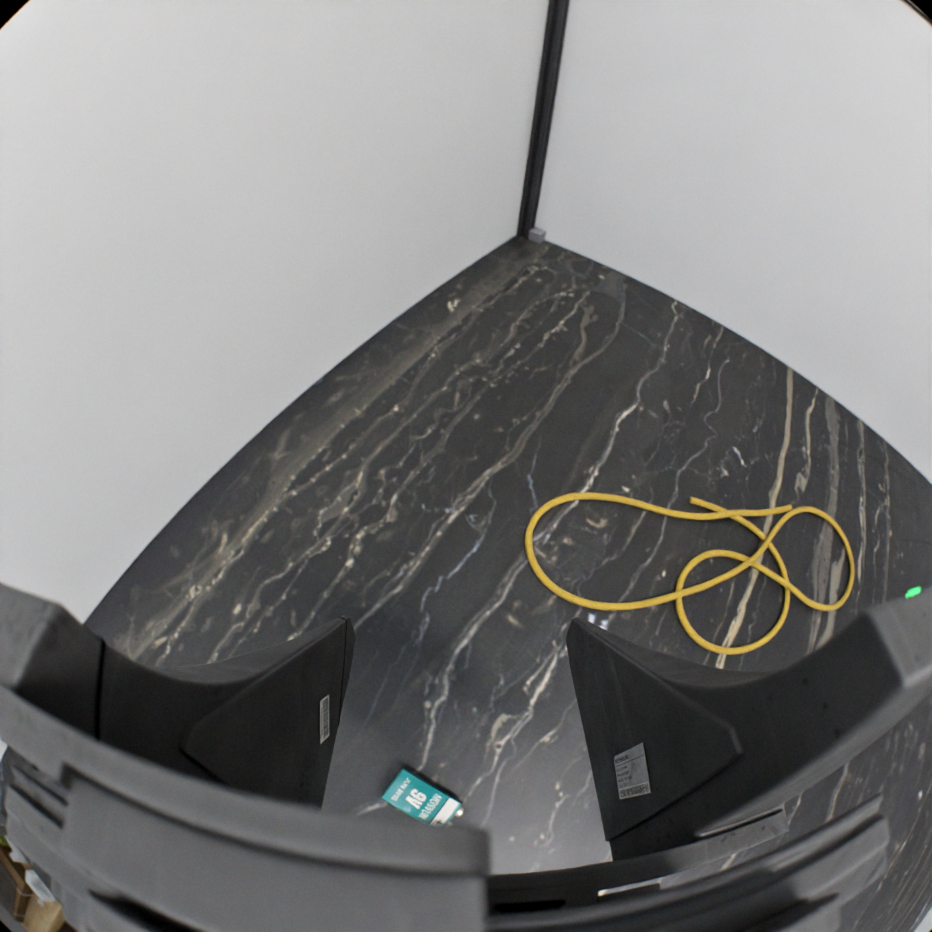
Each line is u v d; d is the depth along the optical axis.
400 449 0.408
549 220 0.612
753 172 0.385
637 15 0.297
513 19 0.314
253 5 0.136
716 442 0.441
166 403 0.293
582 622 0.129
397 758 0.269
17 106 0.058
